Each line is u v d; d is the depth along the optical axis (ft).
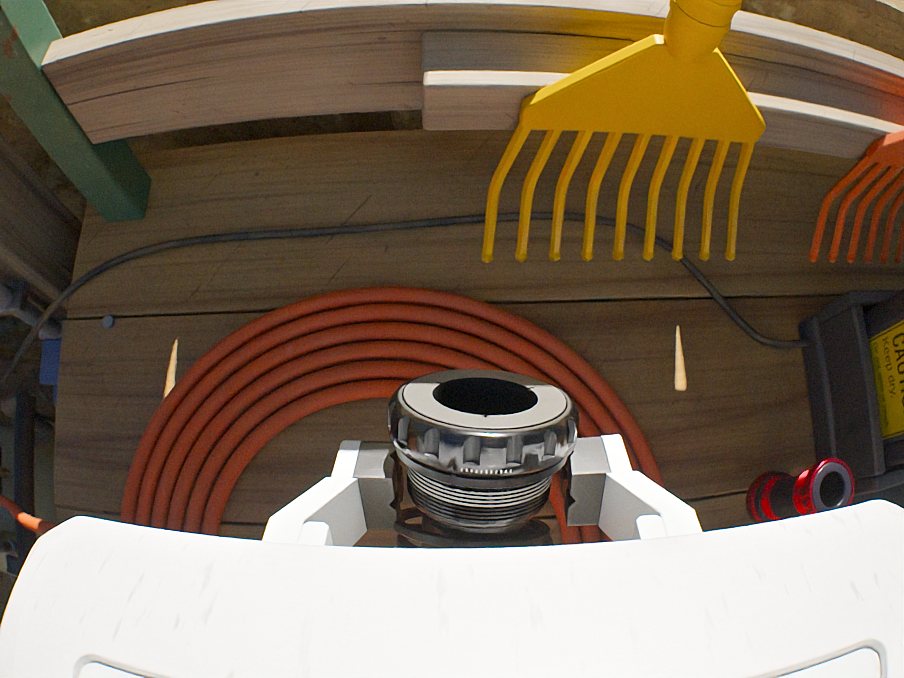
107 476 1.301
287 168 1.578
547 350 1.429
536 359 1.409
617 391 1.431
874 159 1.061
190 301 1.453
